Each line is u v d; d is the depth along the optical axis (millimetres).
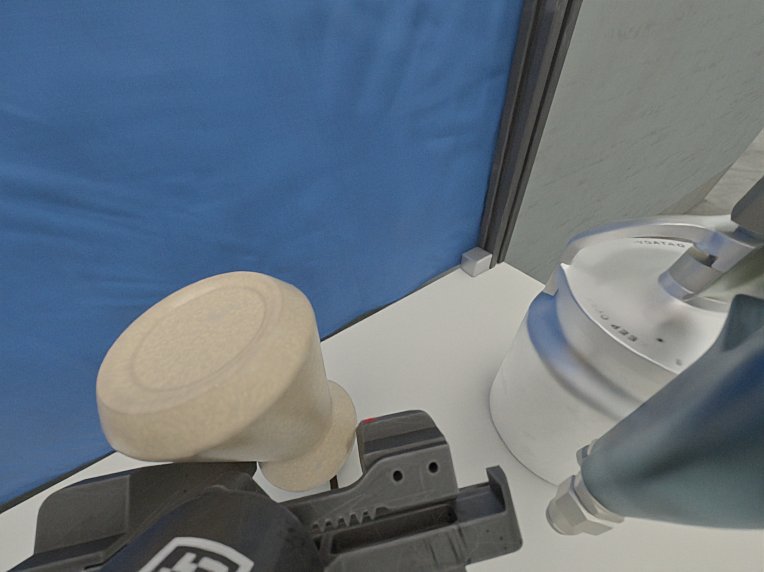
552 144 453
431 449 79
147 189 141
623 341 85
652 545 146
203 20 117
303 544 61
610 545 148
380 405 225
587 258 115
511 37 200
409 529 76
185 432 64
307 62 146
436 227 286
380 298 304
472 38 187
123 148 127
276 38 134
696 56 547
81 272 148
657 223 86
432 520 77
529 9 183
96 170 128
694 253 85
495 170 265
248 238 182
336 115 169
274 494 187
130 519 82
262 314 87
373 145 190
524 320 140
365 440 91
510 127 235
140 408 64
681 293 87
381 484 76
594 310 95
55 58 103
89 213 137
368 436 91
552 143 451
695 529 149
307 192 189
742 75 759
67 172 124
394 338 276
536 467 165
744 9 541
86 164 126
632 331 87
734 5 511
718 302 81
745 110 993
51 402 174
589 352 101
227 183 156
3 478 191
